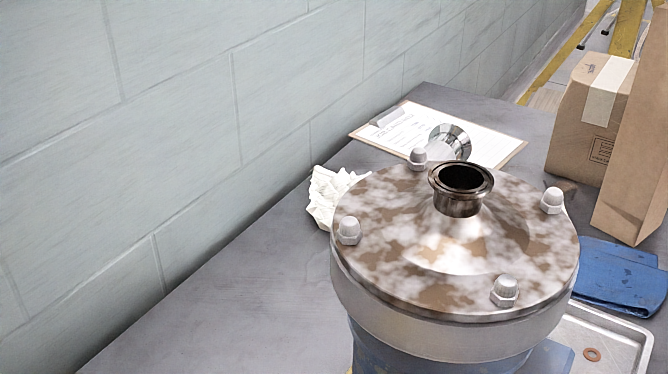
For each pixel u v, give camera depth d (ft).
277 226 3.374
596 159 3.614
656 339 2.682
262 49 3.368
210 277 3.022
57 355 2.716
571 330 2.710
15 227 2.321
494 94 8.253
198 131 3.109
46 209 2.425
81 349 2.841
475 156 3.985
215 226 3.499
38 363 2.629
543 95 6.628
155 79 2.734
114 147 2.645
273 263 3.114
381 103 5.021
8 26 2.046
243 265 3.099
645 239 3.287
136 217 2.902
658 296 2.863
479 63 7.166
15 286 2.402
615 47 6.872
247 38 3.222
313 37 3.791
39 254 2.461
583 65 3.670
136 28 2.545
